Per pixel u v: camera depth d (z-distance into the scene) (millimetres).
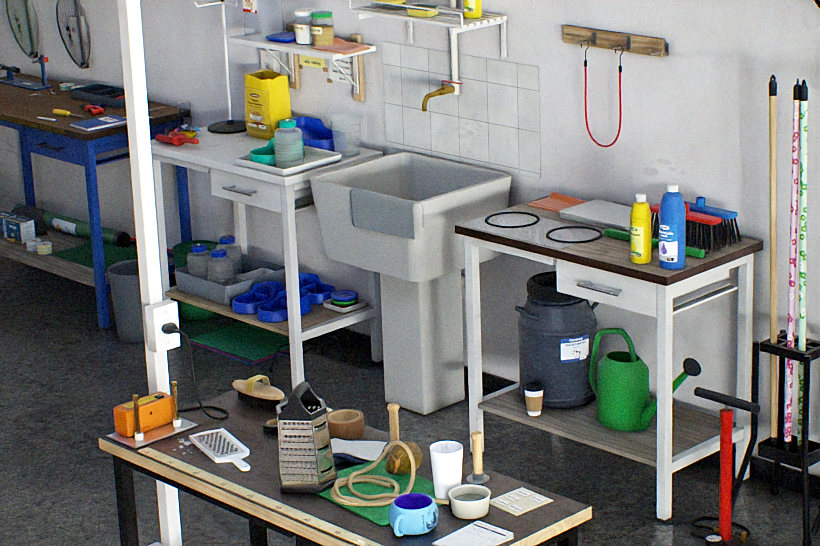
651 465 6377
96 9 8847
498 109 7174
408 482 4620
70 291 8954
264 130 7897
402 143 7588
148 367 5145
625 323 6978
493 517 4430
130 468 4987
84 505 6690
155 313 5041
